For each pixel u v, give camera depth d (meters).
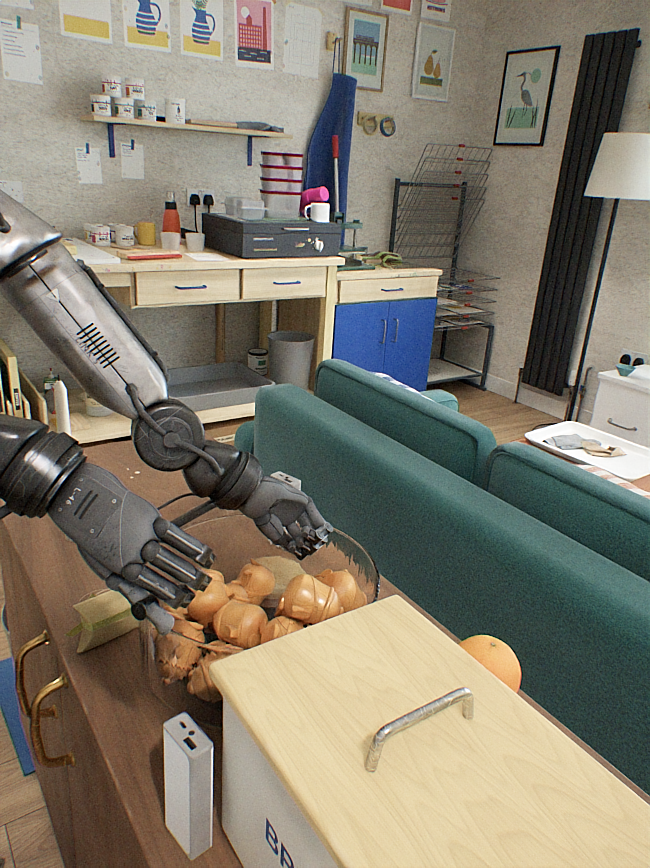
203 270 2.786
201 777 0.526
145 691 0.720
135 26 2.977
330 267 3.137
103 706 0.698
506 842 0.406
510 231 4.054
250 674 0.521
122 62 2.996
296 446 1.672
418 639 0.572
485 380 4.353
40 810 1.447
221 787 0.618
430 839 0.405
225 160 3.396
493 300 4.158
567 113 3.627
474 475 1.440
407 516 1.338
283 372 3.350
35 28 2.783
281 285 3.014
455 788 0.438
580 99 3.469
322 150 3.648
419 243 4.104
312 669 0.530
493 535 1.175
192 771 0.518
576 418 3.828
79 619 0.822
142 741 0.660
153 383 0.644
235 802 0.539
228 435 3.215
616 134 3.067
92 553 0.471
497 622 1.182
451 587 1.269
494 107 4.014
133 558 0.464
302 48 3.421
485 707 0.505
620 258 3.502
